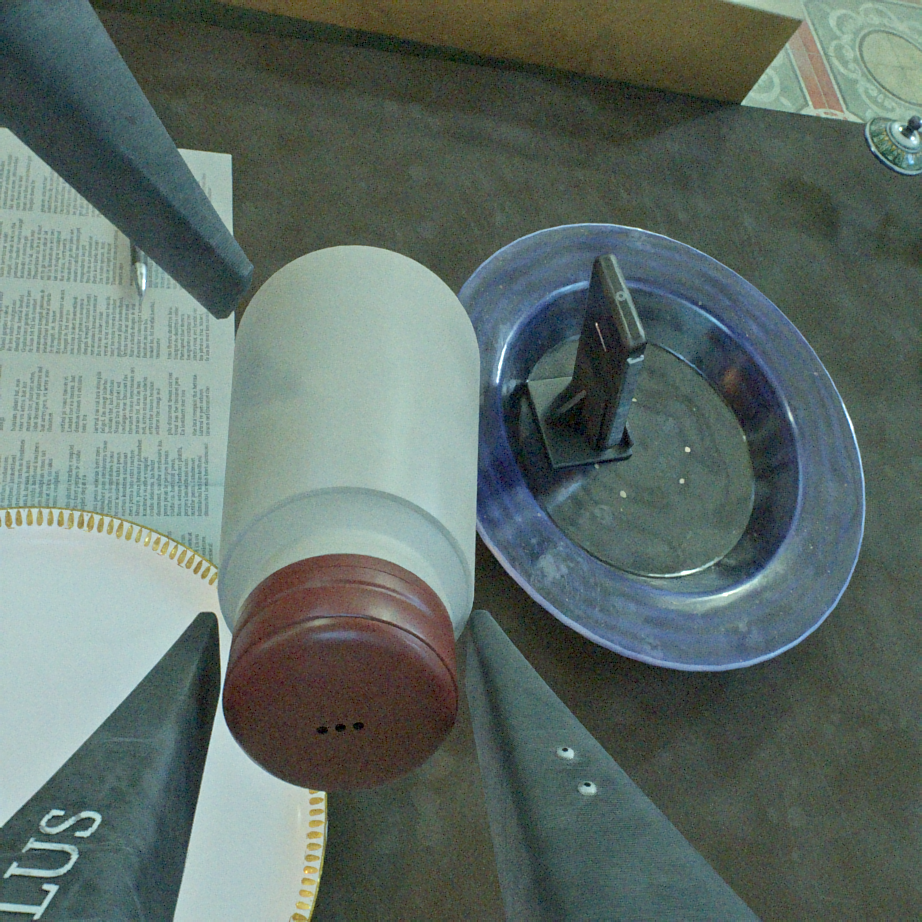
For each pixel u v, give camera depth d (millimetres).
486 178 664
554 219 666
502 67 747
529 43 725
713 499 581
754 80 765
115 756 130
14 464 479
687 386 615
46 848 112
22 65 151
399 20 703
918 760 558
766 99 2419
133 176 157
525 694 151
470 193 653
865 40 2677
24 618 441
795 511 562
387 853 450
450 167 659
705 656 495
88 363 515
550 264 587
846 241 749
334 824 449
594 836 120
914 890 521
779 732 540
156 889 117
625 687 524
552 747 137
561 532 509
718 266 626
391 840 453
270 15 696
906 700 574
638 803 127
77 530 459
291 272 216
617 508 557
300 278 212
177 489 498
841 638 581
